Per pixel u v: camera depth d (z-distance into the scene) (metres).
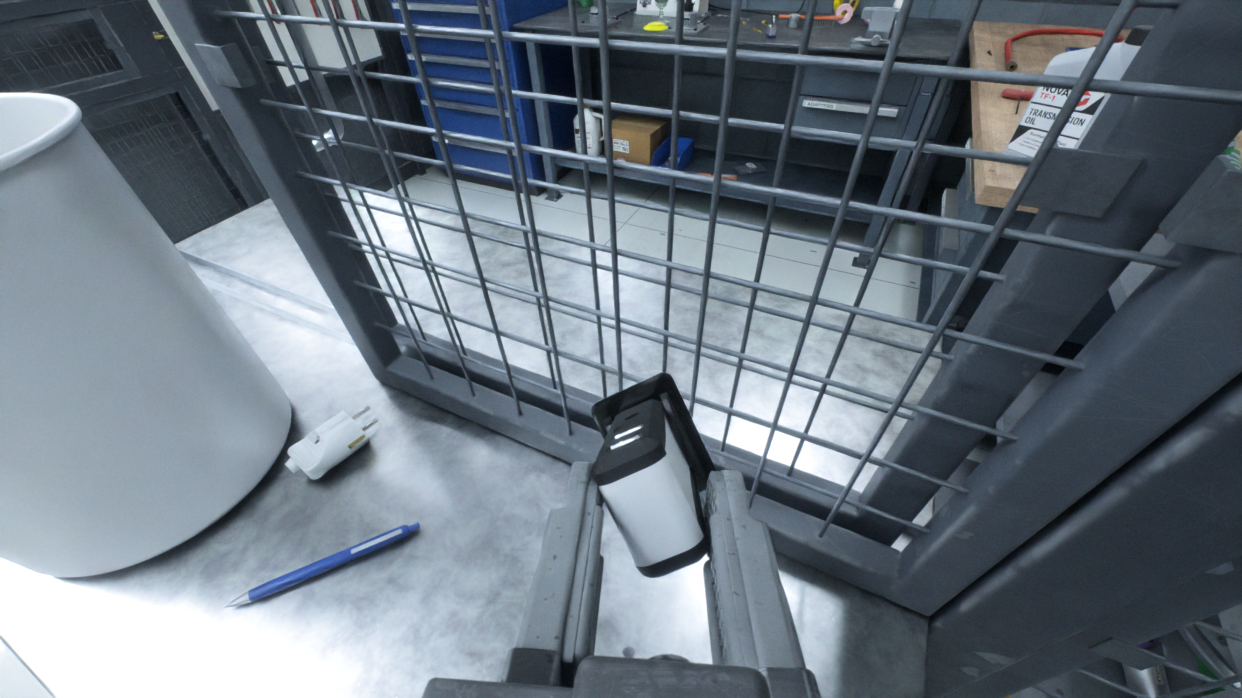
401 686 0.314
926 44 1.791
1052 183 0.173
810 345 0.528
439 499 0.410
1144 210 0.168
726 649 0.128
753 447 0.436
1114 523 0.211
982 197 1.008
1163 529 0.202
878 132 1.945
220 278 0.661
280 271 0.668
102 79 1.737
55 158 0.270
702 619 0.337
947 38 1.844
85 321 0.286
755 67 2.531
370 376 0.517
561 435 0.414
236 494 0.402
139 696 0.315
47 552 0.334
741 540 0.140
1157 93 0.133
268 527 0.397
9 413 0.271
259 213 0.794
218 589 0.362
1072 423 0.194
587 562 0.133
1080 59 0.895
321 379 0.516
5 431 0.274
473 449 0.445
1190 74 0.143
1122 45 0.849
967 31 0.166
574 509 0.149
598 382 0.500
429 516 0.399
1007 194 0.985
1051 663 0.316
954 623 0.314
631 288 0.613
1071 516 0.225
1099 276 0.187
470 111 2.701
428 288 0.628
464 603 0.350
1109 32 0.128
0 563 0.382
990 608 0.287
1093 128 0.174
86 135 0.302
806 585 0.350
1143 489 0.194
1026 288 0.201
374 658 0.326
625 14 2.382
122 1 1.709
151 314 0.322
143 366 0.319
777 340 0.535
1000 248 1.132
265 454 0.423
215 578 0.368
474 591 0.355
